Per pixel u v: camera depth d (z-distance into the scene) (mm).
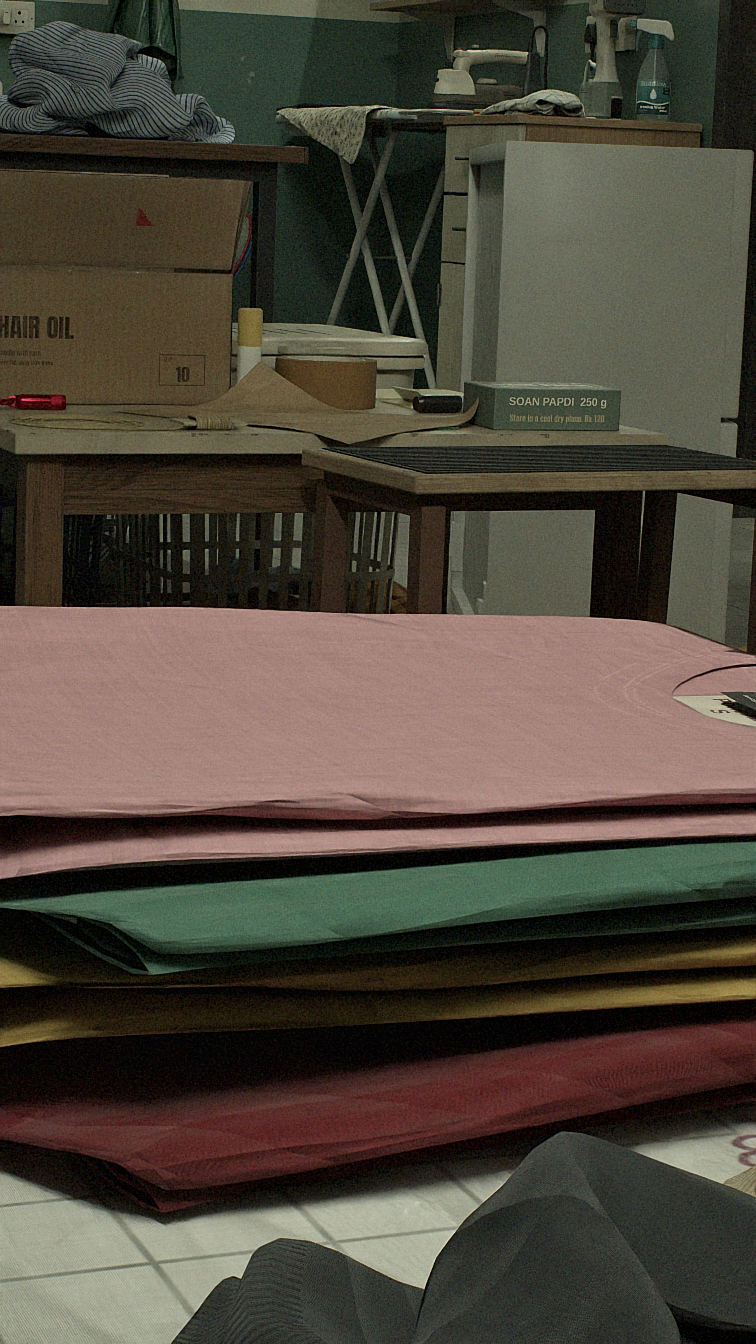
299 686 696
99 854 528
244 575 3163
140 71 3530
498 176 4181
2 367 2670
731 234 3873
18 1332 457
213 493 2485
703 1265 443
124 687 685
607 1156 450
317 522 2455
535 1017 602
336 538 2448
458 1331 421
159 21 7184
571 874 547
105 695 676
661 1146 558
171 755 608
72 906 514
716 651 783
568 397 2613
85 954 540
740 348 3899
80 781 547
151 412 2632
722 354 3901
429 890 532
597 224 3864
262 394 2756
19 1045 588
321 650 736
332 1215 515
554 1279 425
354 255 6934
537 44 6769
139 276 2706
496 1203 440
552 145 3843
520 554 3940
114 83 3516
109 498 2449
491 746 630
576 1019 597
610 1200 447
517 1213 435
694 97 6076
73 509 2438
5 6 7169
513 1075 542
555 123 5884
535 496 2607
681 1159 551
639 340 3894
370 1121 521
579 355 3894
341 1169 522
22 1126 530
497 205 4183
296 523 5722
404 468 2302
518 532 3935
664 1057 552
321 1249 449
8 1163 535
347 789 553
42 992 550
